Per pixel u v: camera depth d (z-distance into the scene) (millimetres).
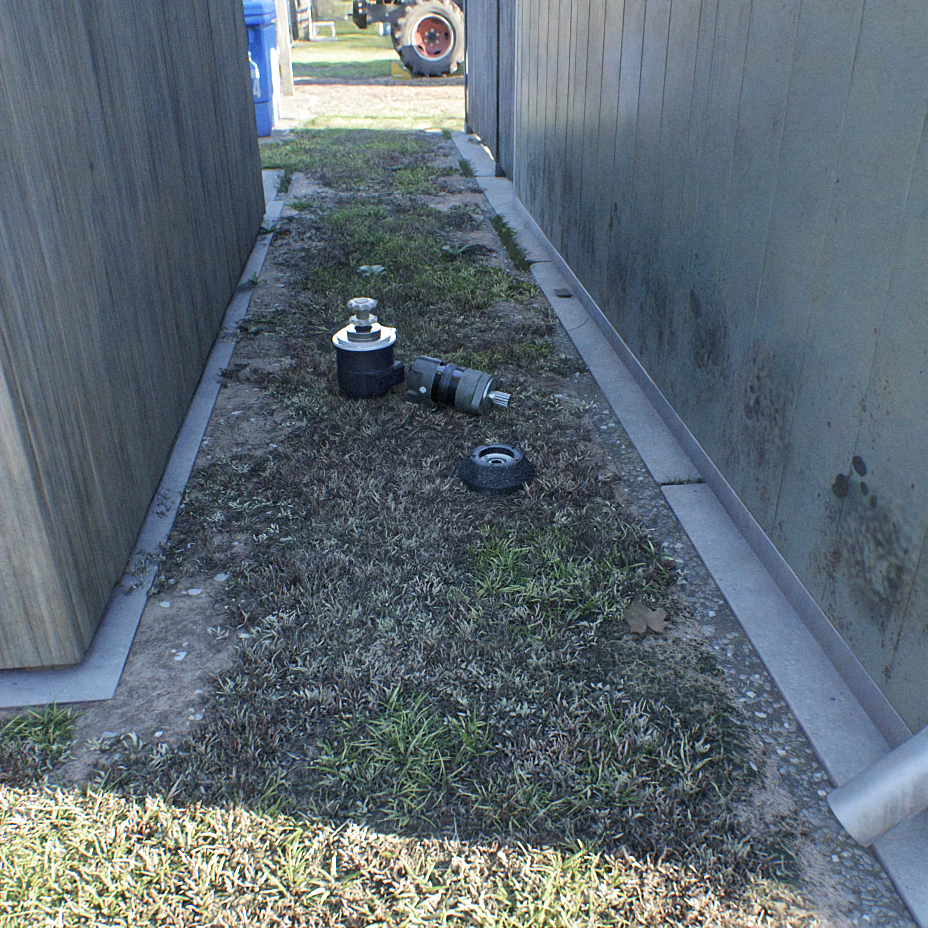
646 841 1073
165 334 1958
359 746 1212
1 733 1236
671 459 1937
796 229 1393
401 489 1818
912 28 1069
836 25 1241
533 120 3545
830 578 1349
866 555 1242
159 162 1990
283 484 1842
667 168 1981
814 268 1340
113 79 1662
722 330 1717
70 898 1005
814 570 1398
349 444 1991
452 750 1199
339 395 2222
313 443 2011
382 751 1203
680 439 1990
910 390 1116
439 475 1883
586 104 2677
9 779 1164
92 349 1450
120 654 1386
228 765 1167
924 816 1106
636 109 2178
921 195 1071
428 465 1916
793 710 1272
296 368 2384
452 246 3456
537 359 2442
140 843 1078
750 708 1288
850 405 1262
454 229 3755
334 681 1324
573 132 2867
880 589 1212
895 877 1032
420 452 1957
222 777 1166
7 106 1165
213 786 1146
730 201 1643
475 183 4652
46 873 1027
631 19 2182
